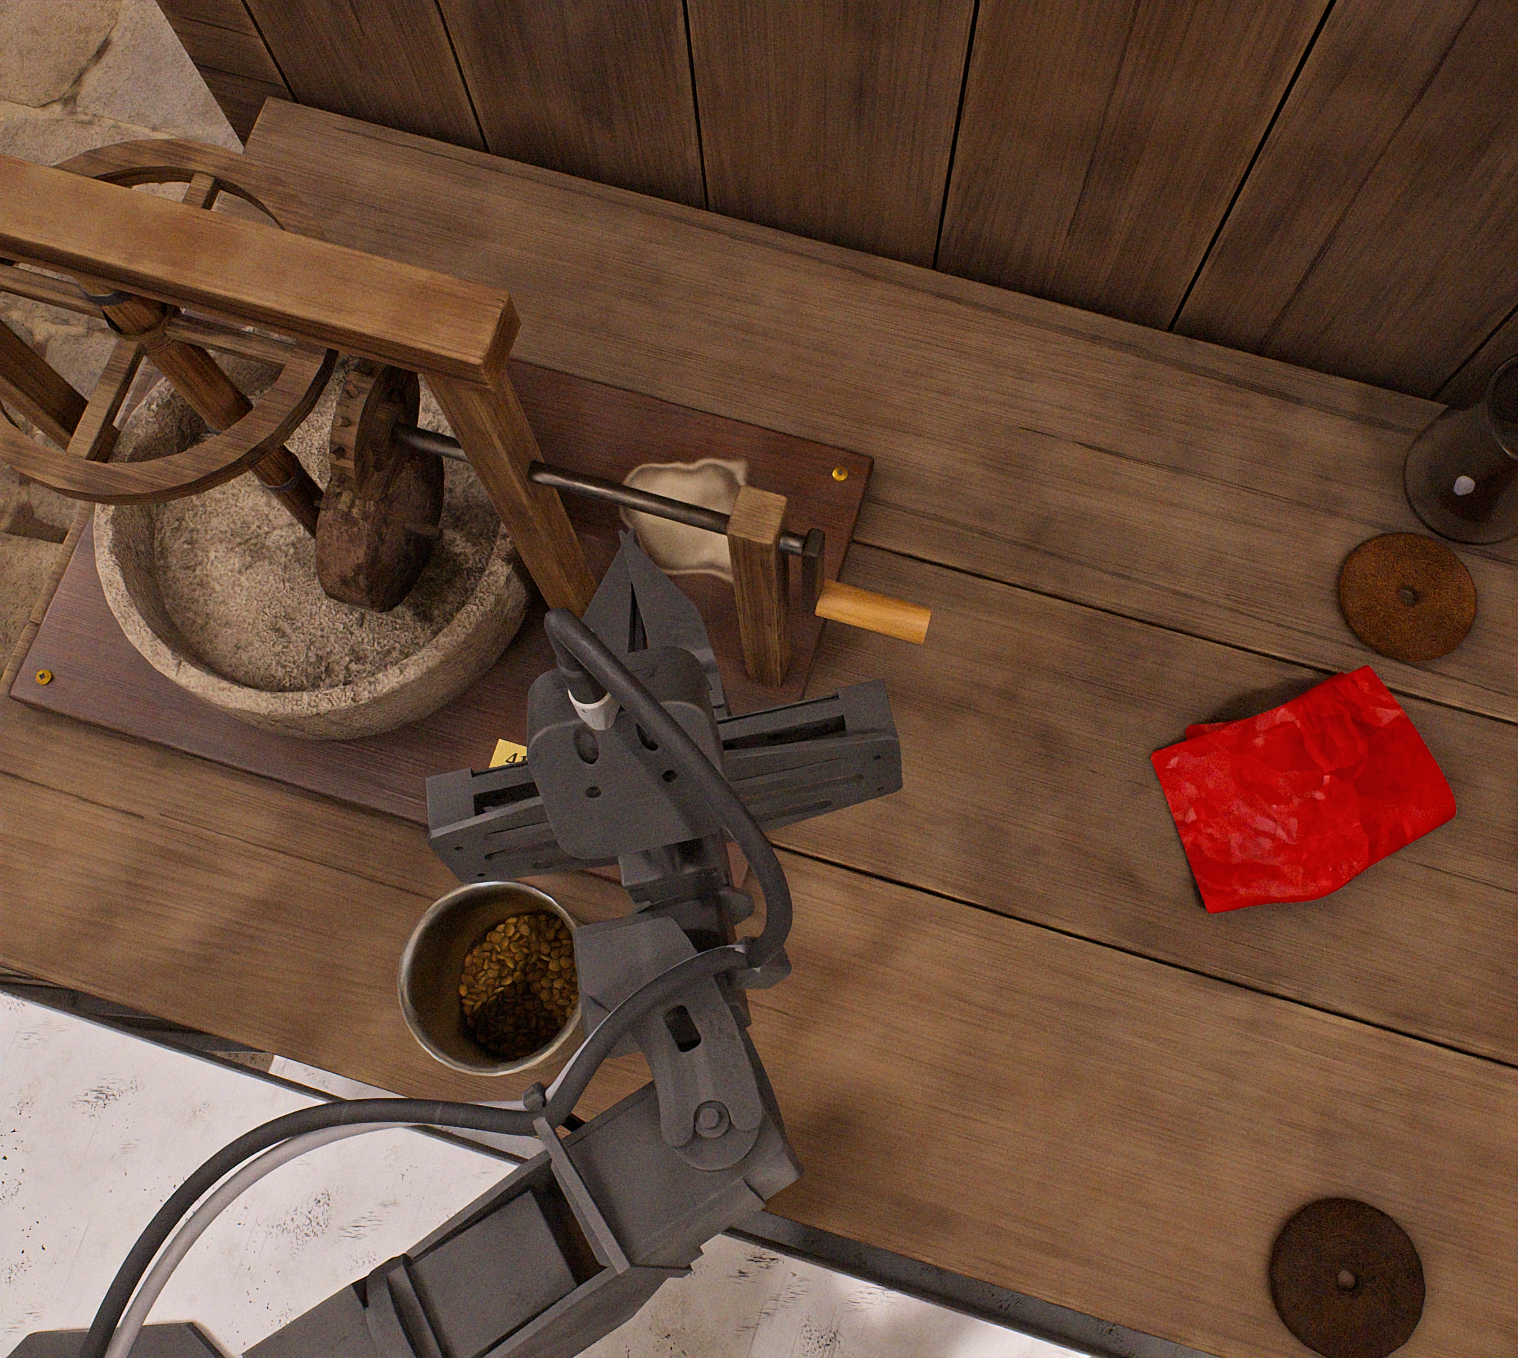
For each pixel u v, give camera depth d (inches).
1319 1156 32.23
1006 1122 32.45
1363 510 36.24
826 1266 31.22
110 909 33.81
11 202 21.47
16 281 24.71
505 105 37.23
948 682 35.14
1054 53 29.67
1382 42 26.91
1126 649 35.33
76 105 76.40
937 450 36.74
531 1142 56.84
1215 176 31.79
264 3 36.12
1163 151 31.52
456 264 38.20
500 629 33.58
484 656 33.65
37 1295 31.10
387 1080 32.76
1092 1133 32.38
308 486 31.64
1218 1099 32.56
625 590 19.46
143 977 33.39
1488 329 34.08
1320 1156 32.23
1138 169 32.33
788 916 14.64
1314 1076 32.68
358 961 33.46
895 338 37.57
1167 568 35.87
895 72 31.64
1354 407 36.98
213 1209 16.65
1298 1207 31.95
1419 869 33.89
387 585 31.95
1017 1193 32.06
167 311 24.36
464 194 38.75
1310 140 29.88
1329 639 35.37
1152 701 34.99
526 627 34.74
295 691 33.34
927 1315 30.91
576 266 38.17
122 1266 16.48
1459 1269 31.60
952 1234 31.84
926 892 34.32
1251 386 37.15
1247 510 36.26
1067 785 34.46
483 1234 15.84
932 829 34.20
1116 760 34.61
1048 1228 31.86
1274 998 33.14
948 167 34.52
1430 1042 33.34
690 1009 16.14
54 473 23.69
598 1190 15.58
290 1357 15.41
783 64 32.49
